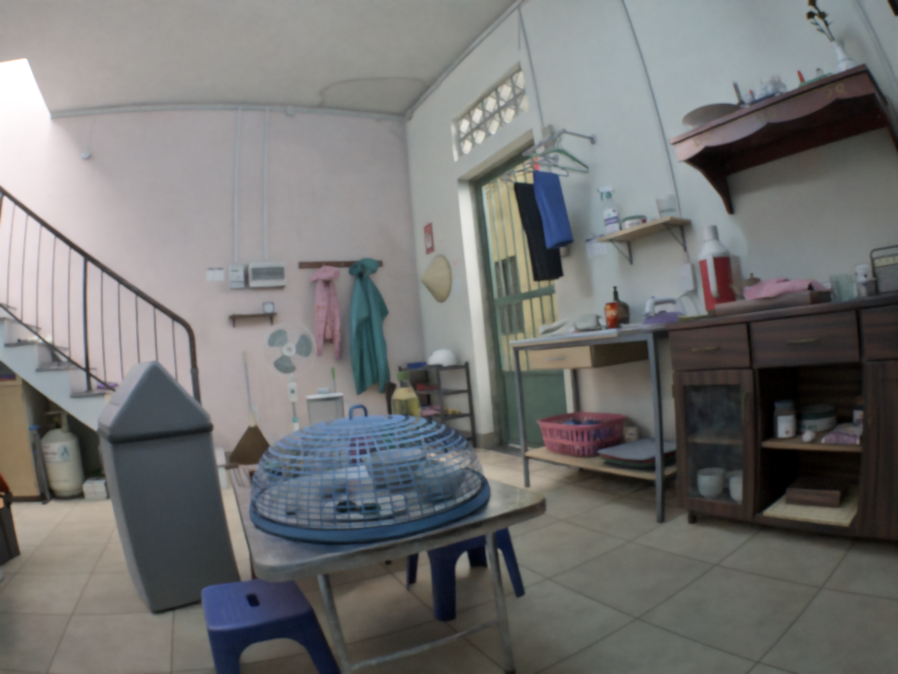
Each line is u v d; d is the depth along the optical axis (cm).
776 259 166.5
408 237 464.0
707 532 156.3
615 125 236.5
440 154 410.0
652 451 194.2
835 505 120.4
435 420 451.2
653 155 217.5
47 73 245.7
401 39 335.0
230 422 371.5
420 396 455.7
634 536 168.2
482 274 391.4
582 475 267.1
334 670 87.4
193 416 141.7
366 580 155.4
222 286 377.9
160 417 132.9
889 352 97.3
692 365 164.0
